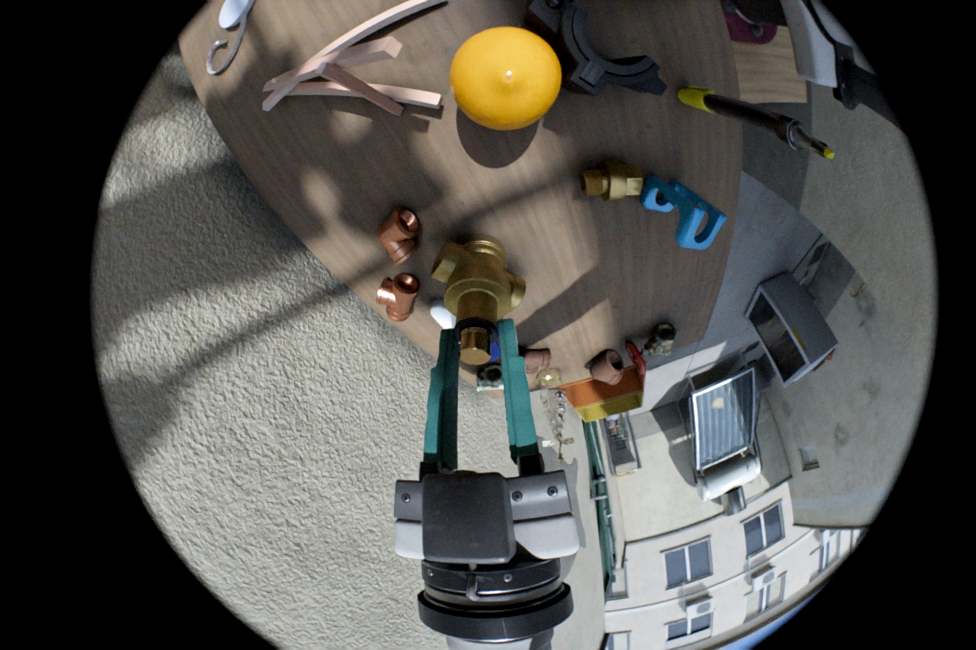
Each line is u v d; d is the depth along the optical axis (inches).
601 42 4.19
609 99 5.44
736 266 53.53
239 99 3.20
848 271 35.93
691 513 90.21
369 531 6.42
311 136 5.29
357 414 9.13
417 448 11.57
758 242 47.16
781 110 15.38
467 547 2.18
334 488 6.32
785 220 41.09
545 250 9.37
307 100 4.40
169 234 2.53
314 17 2.43
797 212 38.57
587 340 14.11
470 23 3.82
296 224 7.45
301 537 3.79
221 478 2.48
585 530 34.02
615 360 15.19
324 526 4.91
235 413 4.12
